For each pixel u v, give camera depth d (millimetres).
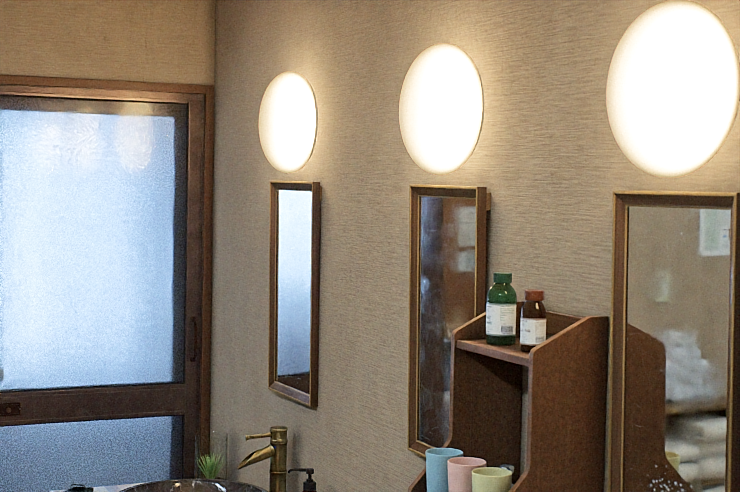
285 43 3636
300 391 3505
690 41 1916
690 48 1913
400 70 2973
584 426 2224
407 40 2940
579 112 2316
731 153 1950
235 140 4030
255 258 3866
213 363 4236
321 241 3402
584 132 2301
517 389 2487
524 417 2487
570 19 2341
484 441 2462
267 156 3518
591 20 2281
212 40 4210
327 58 3362
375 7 3095
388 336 3034
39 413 4062
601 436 2240
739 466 1924
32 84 3964
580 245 2314
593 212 2277
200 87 4190
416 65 2699
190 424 4273
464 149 2620
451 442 2431
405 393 2954
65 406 4096
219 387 4180
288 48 3615
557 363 2193
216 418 4209
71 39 4018
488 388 2459
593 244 2277
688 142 1932
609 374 2187
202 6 4190
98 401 4140
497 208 2577
